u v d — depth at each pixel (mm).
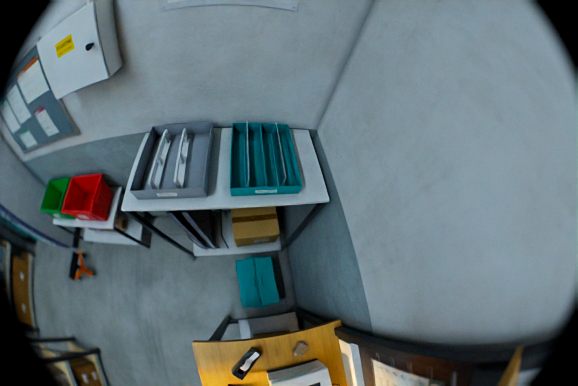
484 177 207
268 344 564
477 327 158
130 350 724
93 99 397
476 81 183
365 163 572
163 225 1473
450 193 286
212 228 1415
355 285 621
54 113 276
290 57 562
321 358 563
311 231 1069
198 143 714
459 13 141
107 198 827
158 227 1447
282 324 1135
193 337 1046
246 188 605
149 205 531
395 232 447
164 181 588
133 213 547
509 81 113
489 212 196
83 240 1033
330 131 793
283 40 496
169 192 530
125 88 450
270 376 438
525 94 90
